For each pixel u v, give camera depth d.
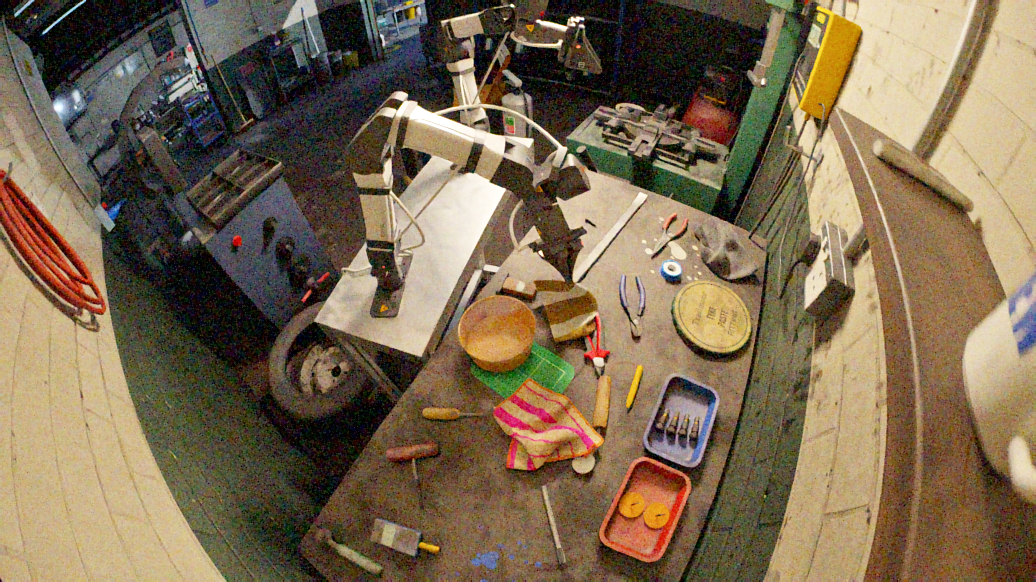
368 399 1.333
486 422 0.637
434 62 4.309
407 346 0.727
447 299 0.797
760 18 2.162
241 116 3.496
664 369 0.694
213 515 0.373
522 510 0.543
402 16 5.683
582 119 3.090
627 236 0.911
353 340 0.782
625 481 0.542
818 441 0.342
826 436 0.330
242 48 3.072
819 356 0.433
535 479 0.576
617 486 0.564
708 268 0.848
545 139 2.857
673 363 0.701
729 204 1.711
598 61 0.717
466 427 0.631
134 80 3.482
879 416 0.245
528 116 2.076
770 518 0.357
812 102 0.627
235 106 3.469
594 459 0.582
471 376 0.691
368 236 0.661
